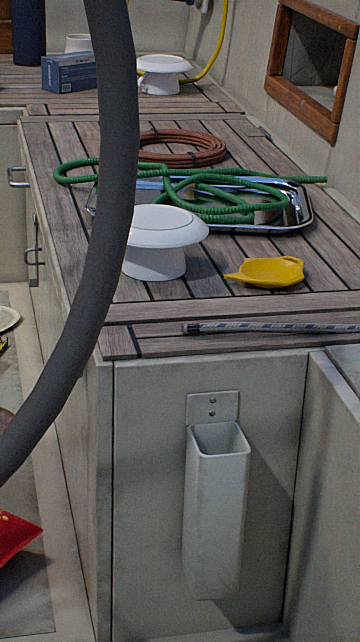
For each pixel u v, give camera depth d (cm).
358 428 102.7
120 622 127.8
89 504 127.6
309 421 117.8
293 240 147.7
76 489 144.3
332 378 110.8
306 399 118.4
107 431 115.4
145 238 126.7
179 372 113.6
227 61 241.0
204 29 262.8
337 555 111.1
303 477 121.2
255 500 124.0
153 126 204.9
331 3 178.4
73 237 145.0
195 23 272.1
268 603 132.0
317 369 114.0
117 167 71.3
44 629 130.8
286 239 147.9
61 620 132.6
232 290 130.2
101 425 114.9
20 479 161.3
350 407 105.2
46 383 78.1
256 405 117.9
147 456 117.6
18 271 232.7
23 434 79.2
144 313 122.5
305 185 172.2
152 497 120.3
